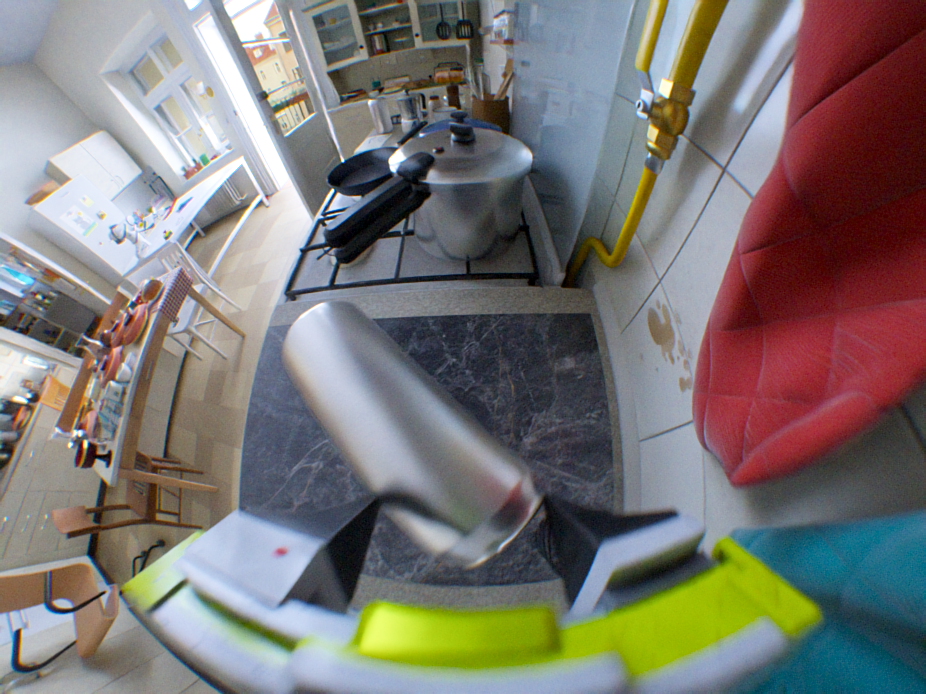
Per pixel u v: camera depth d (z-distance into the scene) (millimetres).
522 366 364
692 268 171
